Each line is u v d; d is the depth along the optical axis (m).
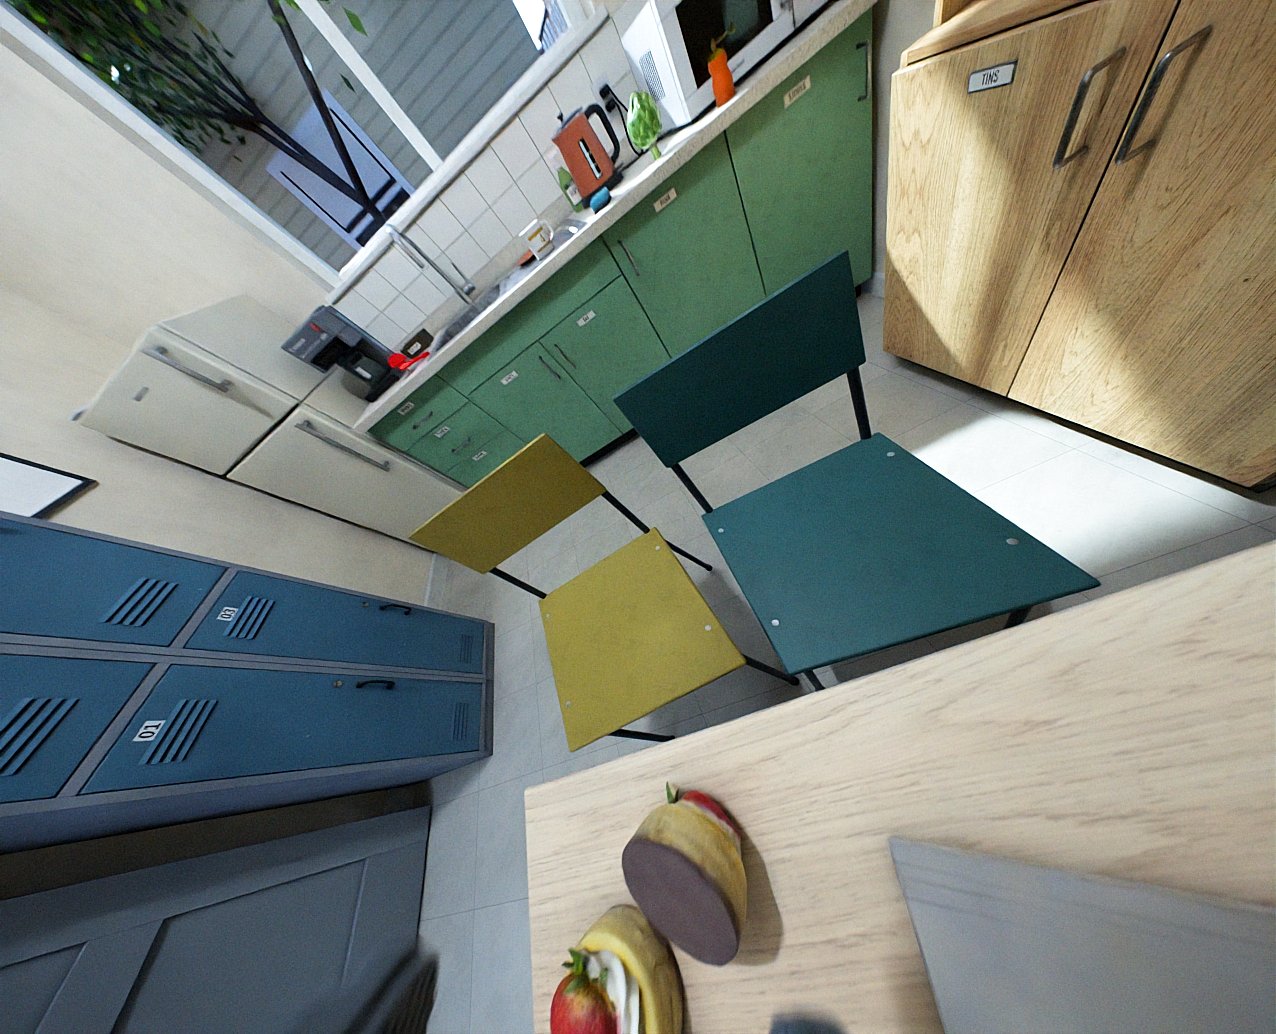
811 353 0.520
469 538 0.703
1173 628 0.199
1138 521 0.717
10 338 1.180
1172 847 0.165
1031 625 0.229
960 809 0.204
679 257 1.197
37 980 0.619
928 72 0.623
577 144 1.113
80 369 1.283
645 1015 0.200
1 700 0.583
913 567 0.509
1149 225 0.517
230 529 1.363
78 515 1.066
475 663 1.388
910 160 0.740
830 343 0.512
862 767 0.234
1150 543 0.692
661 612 0.688
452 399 1.396
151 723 0.688
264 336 1.330
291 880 0.906
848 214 1.217
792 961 0.206
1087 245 0.589
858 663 0.831
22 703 0.595
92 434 1.203
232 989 0.755
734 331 0.485
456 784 1.242
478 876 1.026
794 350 0.513
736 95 0.947
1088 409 0.750
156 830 0.860
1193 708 0.182
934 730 0.226
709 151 1.005
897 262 0.924
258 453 1.352
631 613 0.724
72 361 1.278
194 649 0.798
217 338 1.160
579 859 0.292
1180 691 0.187
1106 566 0.706
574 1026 0.193
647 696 0.611
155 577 0.813
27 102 0.991
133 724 0.672
